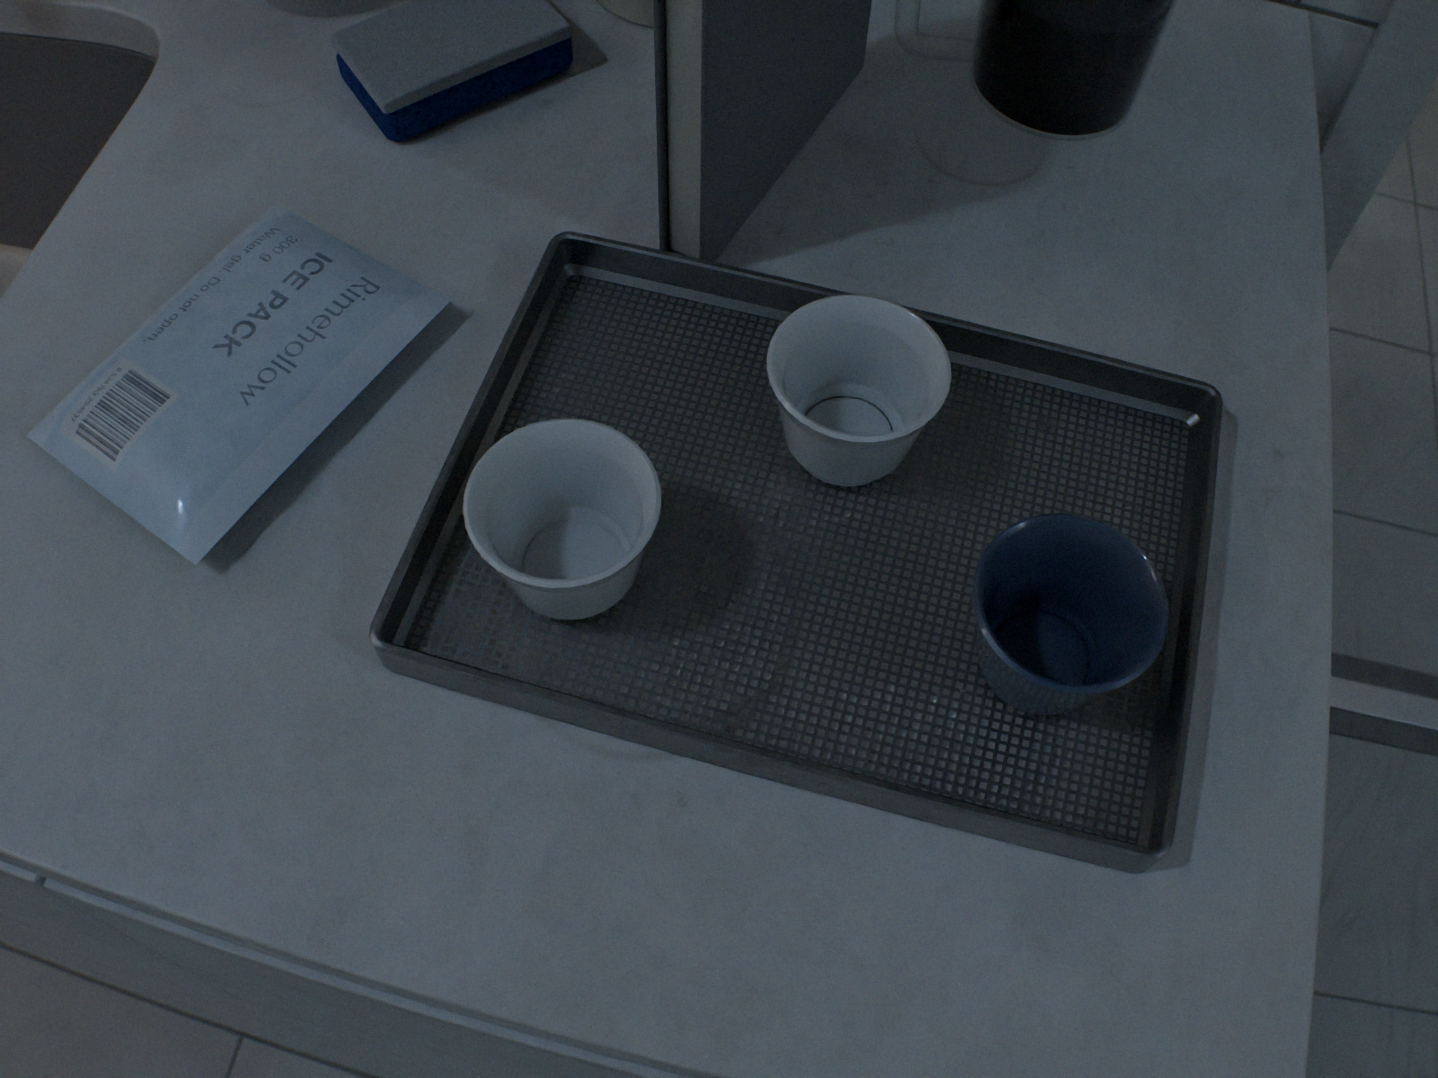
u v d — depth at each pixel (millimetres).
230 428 481
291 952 408
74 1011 1212
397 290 522
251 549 483
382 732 447
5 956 1237
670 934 413
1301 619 471
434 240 561
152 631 465
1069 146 595
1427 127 1883
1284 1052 391
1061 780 438
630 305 543
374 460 503
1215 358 533
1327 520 493
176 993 890
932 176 583
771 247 559
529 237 562
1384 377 1627
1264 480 502
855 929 414
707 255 541
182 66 624
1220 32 644
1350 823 1322
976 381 522
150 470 473
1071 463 503
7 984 1222
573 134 594
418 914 415
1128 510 492
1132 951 409
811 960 409
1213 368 530
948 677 457
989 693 456
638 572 477
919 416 459
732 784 439
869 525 488
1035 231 567
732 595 475
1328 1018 1217
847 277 551
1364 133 708
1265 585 478
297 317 508
